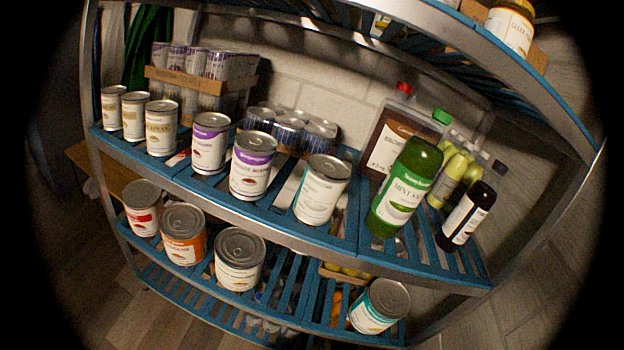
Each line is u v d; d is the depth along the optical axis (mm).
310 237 373
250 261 560
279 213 978
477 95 595
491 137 642
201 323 857
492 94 492
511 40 201
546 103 186
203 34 697
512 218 445
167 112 370
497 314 352
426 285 387
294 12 556
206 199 381
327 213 390
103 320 580
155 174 385
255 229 389
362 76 692
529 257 306
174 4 487
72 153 855
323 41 657
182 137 687
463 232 399
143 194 595
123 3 582
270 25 654
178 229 552
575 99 264
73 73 772
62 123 820
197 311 787
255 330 816
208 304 844
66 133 882
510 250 411
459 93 639
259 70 743
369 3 196
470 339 386
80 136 1031
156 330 710
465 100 644
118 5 587
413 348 586
